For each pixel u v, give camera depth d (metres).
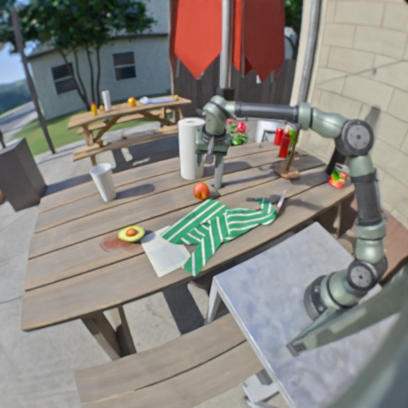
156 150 2.954
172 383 0.544
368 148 0.252
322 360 0.354
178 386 0.536
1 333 0.884
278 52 0.388
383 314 0.141
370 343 0.349
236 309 0.498
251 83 4.408
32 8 1.543
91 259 0.599
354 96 0.989
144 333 1.046
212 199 0.816
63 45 3.048
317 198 0.822
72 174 2.538
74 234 0.683
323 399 0.276
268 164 1.060
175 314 1.146
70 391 0.718
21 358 0.795
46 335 0.957
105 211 0.779
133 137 2.308
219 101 0.375
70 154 3.132
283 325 0.448
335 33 0.844
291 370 0.352
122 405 0.468
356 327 0.180
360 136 0.253
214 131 0.443
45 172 2.681
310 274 0.560
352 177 0.304
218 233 0.670
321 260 0.596
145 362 0.602
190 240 0.638
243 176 0.957
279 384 0.336
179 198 0.831
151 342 1.005
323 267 0.573
